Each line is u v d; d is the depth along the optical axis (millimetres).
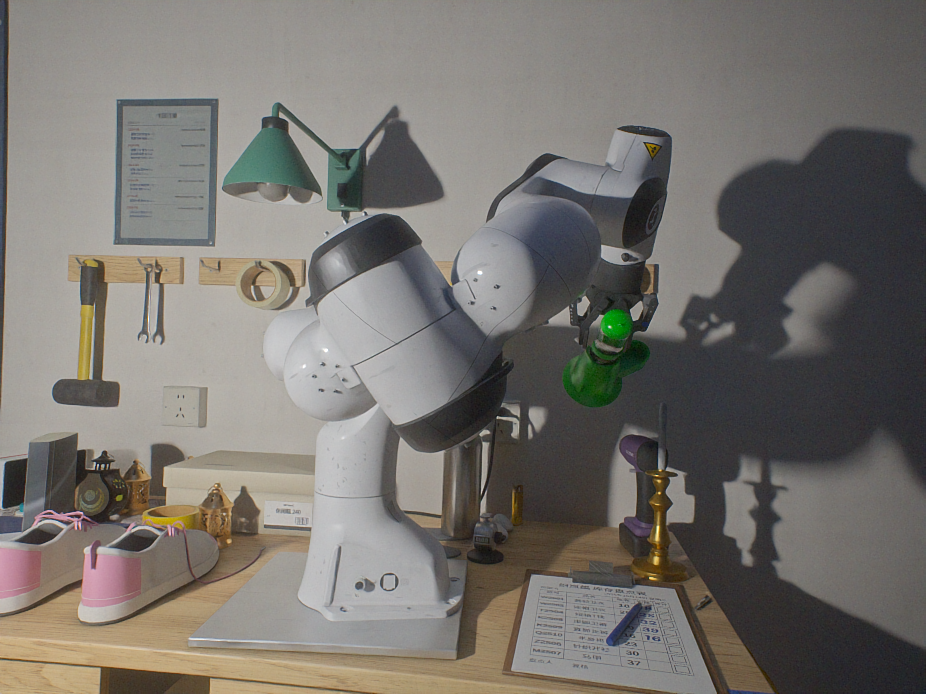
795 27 1275
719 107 1295
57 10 1506
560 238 561
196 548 946
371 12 1399
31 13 1515
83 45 1496
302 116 1421
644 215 789
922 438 1240
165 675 929
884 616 1249
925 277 1240
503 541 1160
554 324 1340
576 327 1333
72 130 1500
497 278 527
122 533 1011
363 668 707
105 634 775
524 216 565
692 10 1303
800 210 1272
